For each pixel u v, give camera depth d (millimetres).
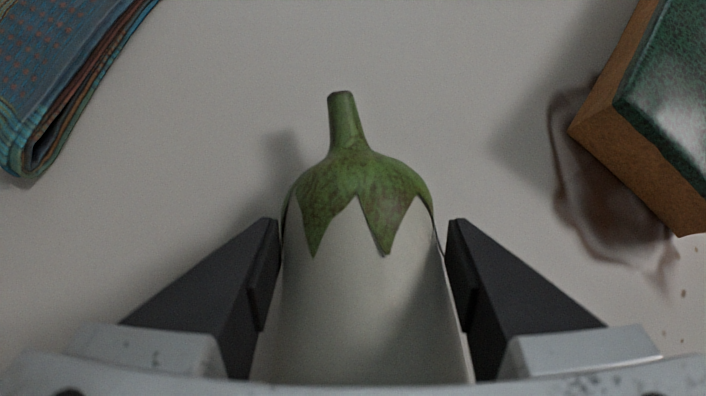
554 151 170
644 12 156
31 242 162
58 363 51
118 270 161
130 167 168
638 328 69
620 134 143
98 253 162
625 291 161
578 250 164
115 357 65
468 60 177
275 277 122
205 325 79
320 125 171
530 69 176
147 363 64
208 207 166
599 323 77
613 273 162
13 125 146
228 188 167
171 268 162
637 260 163
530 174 169
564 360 64
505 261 101
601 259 163
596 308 160
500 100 174
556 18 181
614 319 159
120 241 163
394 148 170
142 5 172
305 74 175
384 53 177
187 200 166
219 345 76
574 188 168
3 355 153
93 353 65
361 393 51
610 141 150
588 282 162
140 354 66
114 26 163
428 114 172
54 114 155
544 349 67
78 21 164
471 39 178
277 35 178
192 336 71
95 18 161
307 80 174
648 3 159
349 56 176
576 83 176
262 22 179
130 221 164
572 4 183
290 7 180
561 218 166
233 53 176
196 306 85
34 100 151
